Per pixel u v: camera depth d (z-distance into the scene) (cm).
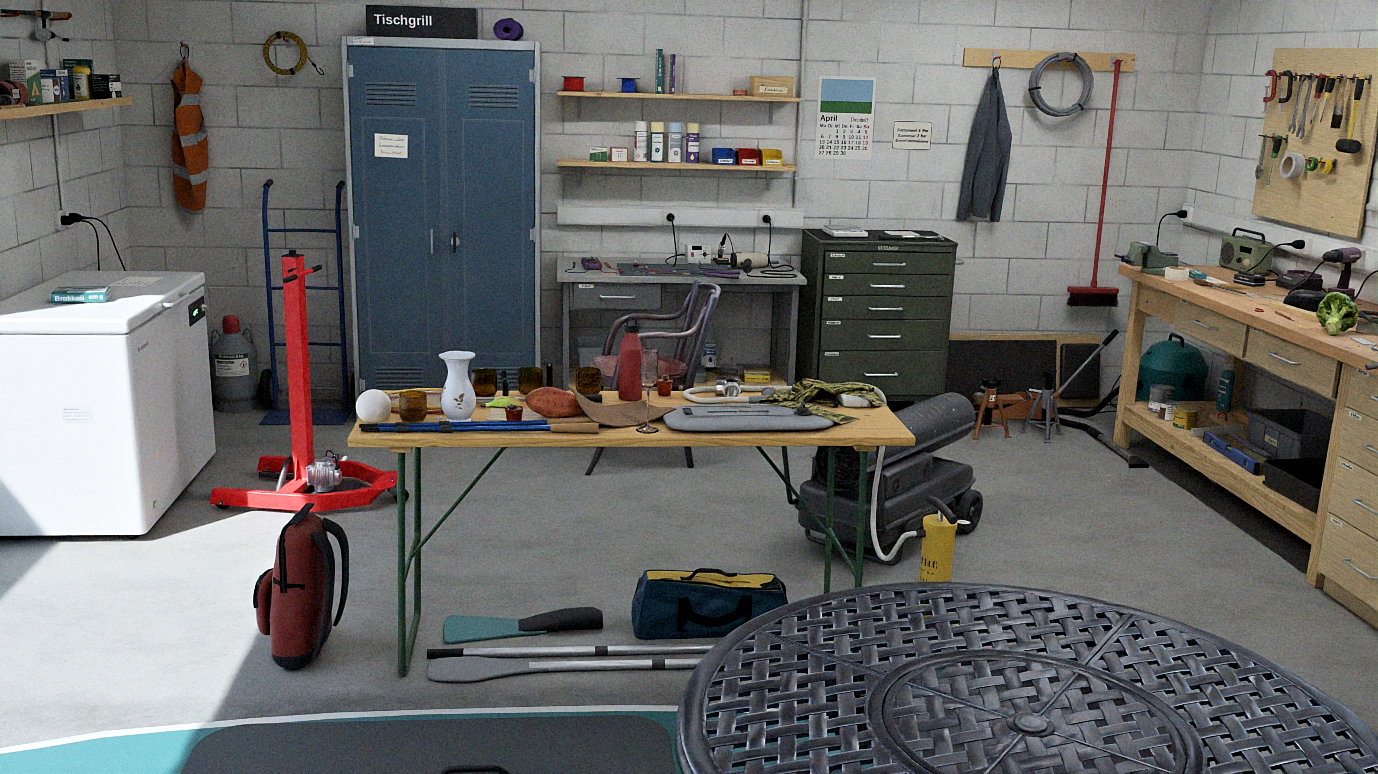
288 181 617.1
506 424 350.9
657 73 605.8
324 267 629.9
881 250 610.3
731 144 634.9
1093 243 668.6
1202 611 425.8
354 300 591.1
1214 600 435.0
